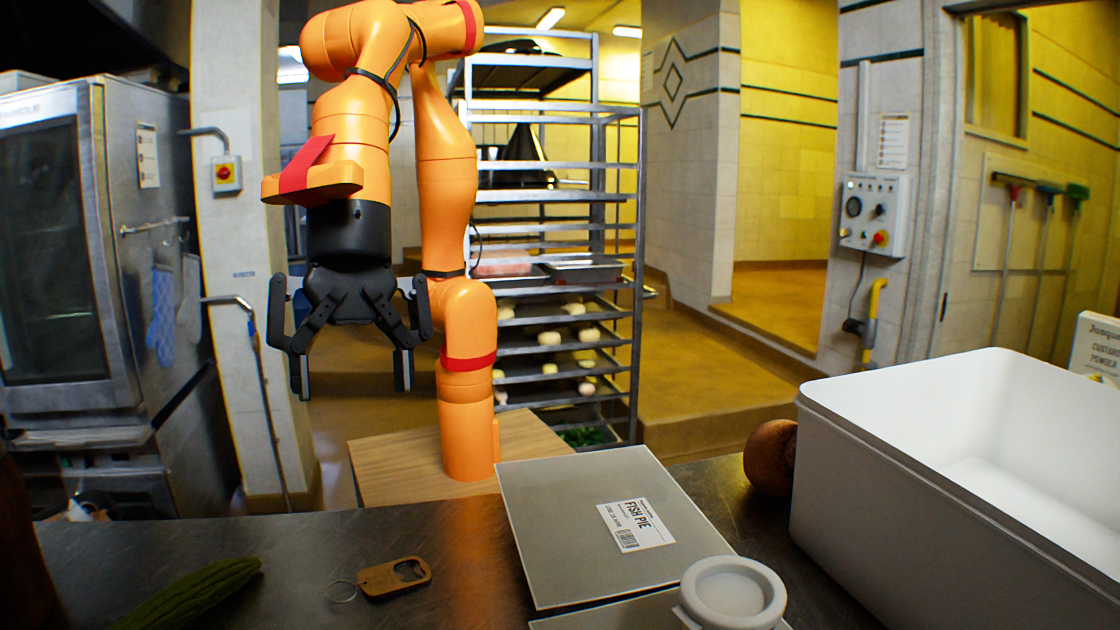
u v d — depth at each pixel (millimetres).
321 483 2424
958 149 1586
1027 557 250
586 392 1869
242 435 2048
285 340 406
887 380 528
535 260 1645
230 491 2060
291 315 2238
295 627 384
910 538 348
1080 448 475
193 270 1685
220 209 1801
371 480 867
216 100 1686
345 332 4319
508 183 2163
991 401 598
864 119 1861
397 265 5120
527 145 2173
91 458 1387
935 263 1700
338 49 425
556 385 1998
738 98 2910
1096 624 197
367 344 4012
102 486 1405
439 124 726
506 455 965
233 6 1603
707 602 317
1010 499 522
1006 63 2114
